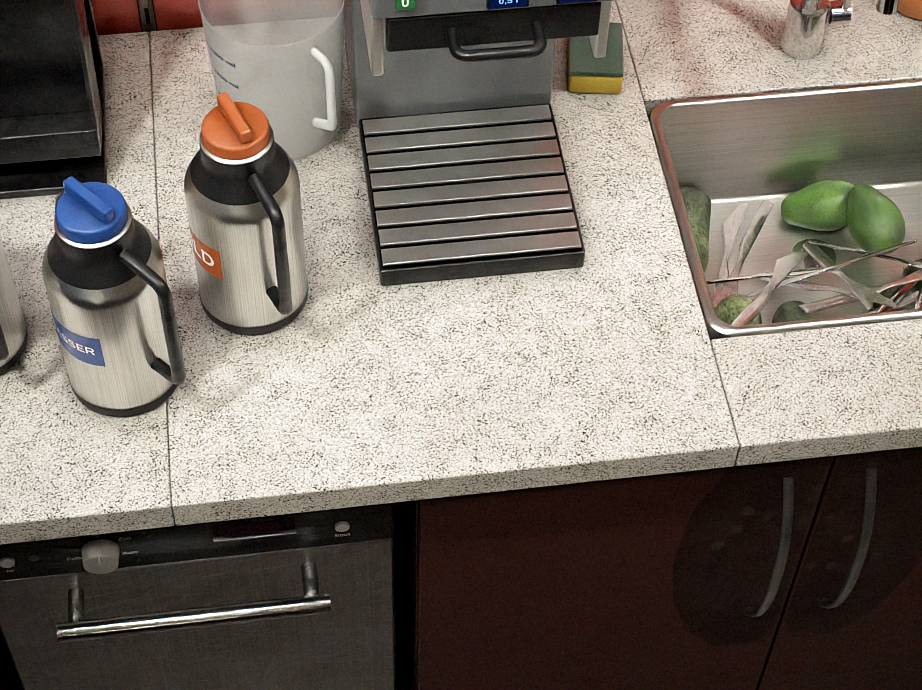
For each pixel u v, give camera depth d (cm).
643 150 208.6
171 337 171.2
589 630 215.7
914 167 228.2
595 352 190.6
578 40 214.3
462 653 215.8
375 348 190.3
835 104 216.7
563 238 196.2
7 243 198.0
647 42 219.6
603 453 182.8
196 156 177.8
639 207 203.2
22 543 189.5
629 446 183.3
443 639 212.3
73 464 180.6
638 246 199.7
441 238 195.8
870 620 224.1
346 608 211.1
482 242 195.6
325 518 193.9
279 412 185.0
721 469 190.5
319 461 181.4
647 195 204.3
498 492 187.9
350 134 209.1
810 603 218.1
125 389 180.2
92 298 169.1
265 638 214.2
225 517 180.9
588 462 182.2
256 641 214.4
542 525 194.5
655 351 190.8
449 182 201.2
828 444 185.8
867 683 238.9
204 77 214.3
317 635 215.4
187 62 215.8
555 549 199.1
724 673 230.4
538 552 199.1
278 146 178.8
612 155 208.0
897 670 237.0
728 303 211.4
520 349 190.6
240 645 214.7
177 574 199.6
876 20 222.9
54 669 213.0
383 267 196.4
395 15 163.9
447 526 192.0
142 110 210.7
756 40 220.2
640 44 219.4
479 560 198.7
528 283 196.1
